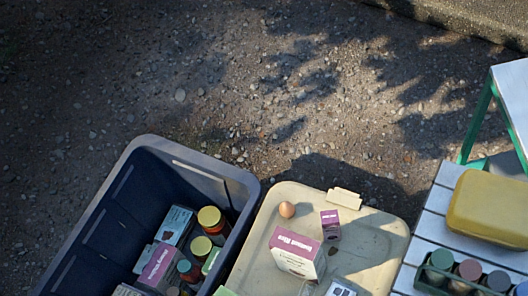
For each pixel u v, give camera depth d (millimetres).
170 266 1502
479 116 1379
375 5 1992
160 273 1478
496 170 1506
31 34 1940
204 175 1448
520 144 1172
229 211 1604
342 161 1795
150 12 1986
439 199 951
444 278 854
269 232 1357
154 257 1492
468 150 1538
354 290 1302
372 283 1316
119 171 1414
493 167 1509
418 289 886
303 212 1376
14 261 1673
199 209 1707
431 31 1972
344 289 1298
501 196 874
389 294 894
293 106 1866
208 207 1548
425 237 928
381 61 1931
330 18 1986
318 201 1375
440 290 850
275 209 1371
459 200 872
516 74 1222
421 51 1945
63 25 1955
